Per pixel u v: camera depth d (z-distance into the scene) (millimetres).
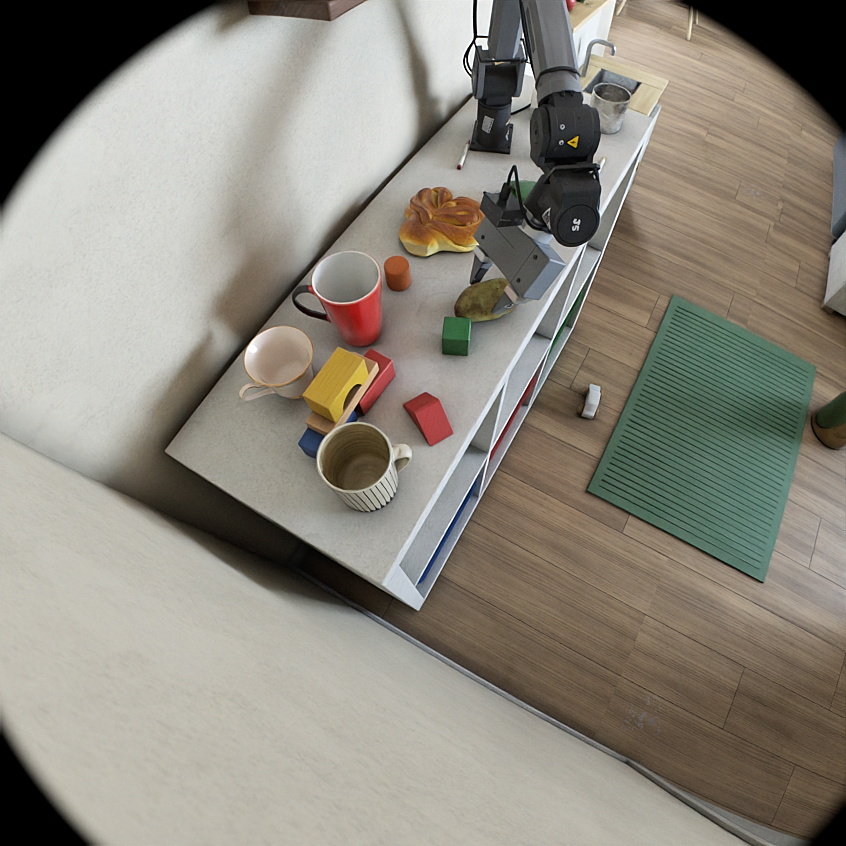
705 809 727
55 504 303
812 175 1992
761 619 1275
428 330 694
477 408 648
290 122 553
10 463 315
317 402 539
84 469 524
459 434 634
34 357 404
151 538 429
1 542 175
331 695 289
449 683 764
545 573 1325
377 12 563
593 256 1234
